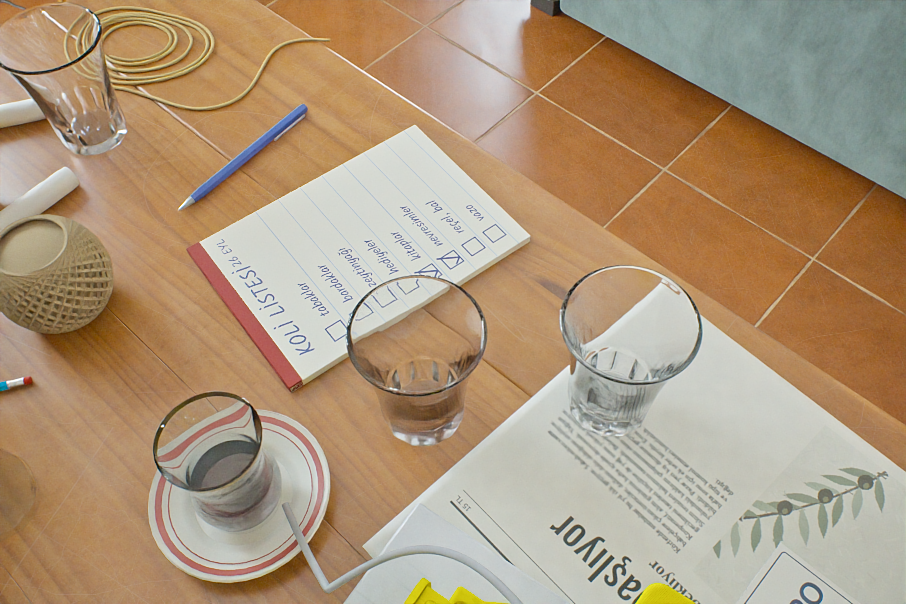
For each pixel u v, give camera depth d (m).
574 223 0.639
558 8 1.926
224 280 0.605
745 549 0.500
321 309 0.591
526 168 1.677
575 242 0.629
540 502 0.518
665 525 0.509
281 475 0.526
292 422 0.533
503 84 1.811
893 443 0.537
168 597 0.490
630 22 1.737
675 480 0.525
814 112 1.565
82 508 0.521
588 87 1.802
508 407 0.555
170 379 0.570
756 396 0.556
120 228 0.643
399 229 0.630
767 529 0.507
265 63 0.741
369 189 0.652
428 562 0.485
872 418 0.546
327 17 1.944
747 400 0.555
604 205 1.621
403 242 0.623
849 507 0.514
